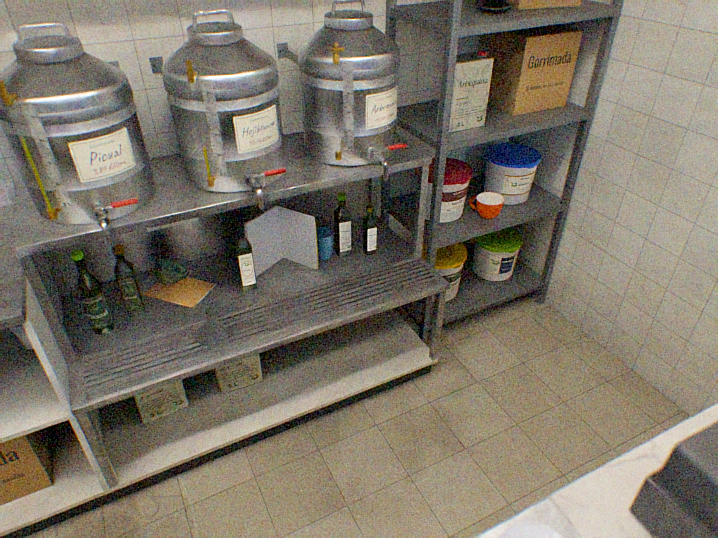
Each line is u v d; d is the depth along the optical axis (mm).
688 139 1862
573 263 2500
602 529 856
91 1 1552
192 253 2108
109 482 1751
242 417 2000
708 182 1840
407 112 2150
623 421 2132
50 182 1408
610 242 2276
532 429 2099
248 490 1887
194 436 1931
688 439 770
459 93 1890
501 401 2212
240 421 1985
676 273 2039
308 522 1792
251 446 2034
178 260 2096
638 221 2126
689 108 1831
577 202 2379
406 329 2397
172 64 1493
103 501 1839
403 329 2397
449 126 1954
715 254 1886
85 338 1754
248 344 1704
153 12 1635
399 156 1871
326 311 1817
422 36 2094
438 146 1894
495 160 2289
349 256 2143
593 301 2452
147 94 1747
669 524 799
